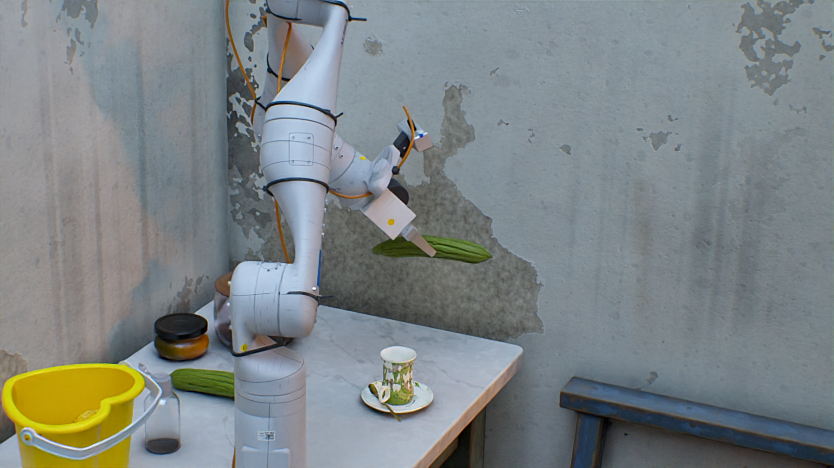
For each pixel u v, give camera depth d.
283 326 2.045
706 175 2.506
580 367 2.702
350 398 2.495
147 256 2.676
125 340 2.657
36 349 2.434
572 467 2.677
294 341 2.684
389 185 2.535
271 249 2.884
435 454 2.376
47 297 2.437
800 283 2.498
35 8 2.293
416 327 2.747
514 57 2.576
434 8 2.607
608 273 2.627
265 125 2.118
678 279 2.579
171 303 2.772
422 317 2.799
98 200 2.518
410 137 2.498
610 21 2.492
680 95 2.482
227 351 2.642
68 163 2.429
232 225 2.903
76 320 2.518
